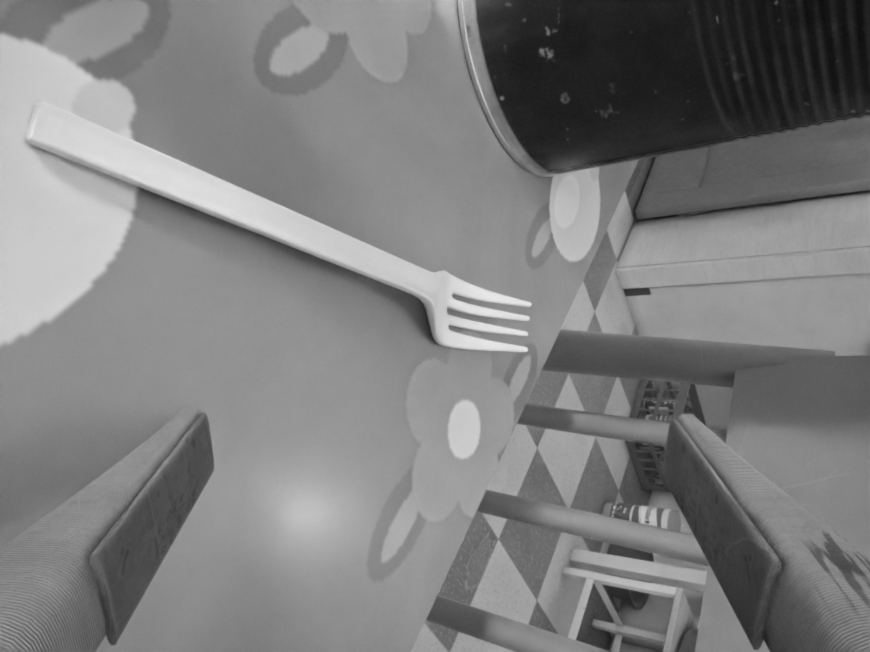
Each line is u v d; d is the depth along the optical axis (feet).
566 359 1.380
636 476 8.329
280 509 0.473
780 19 0.546
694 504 0.327
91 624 0.245
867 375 1.087
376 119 0.578
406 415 0.597
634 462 8.213
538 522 1.150
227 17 0.451
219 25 0.445
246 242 0.458
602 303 7.588
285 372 0.482
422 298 0.560
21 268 0.338
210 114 0.437
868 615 0.218
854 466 0.999
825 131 8.121
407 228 0.609
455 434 0.661
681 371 1.267
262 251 0.469
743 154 8.524
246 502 0.449
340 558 0.521
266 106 0.477
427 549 0.615
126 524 0.267
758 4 0.547
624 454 8.002
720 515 0.296
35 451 0.340
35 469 0.340
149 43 0.402
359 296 0.551
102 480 0.289
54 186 0.353
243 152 0.458
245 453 0.450
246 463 0.450
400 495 0.586
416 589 0.599
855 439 1.026
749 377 1.190
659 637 6.611
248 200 0.431
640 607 7.408
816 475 1.017
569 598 6.587
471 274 0.696
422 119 0.634
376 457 0.561
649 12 0.591
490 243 0.731
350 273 0.543
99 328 0.371
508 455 5.682
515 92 0.696
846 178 7.188
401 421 0.591
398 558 0.580
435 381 0.636
